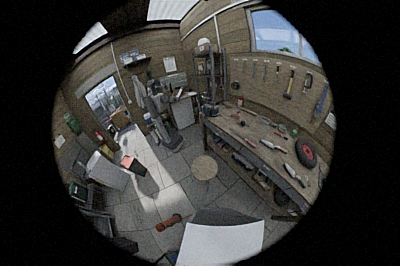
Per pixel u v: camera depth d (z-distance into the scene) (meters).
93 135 1.110
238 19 0.260
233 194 0.821
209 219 0.300
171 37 1.119
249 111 0.853
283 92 0.401
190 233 0.172
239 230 0.135
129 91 1.390
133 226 0.368
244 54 0.580
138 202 0.773
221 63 0.930
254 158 0.510
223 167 1.221
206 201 0.824
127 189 0.935
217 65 1.027
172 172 1.277
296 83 0.252
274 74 0.423
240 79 0.832
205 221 0.265
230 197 0.797
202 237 0.146
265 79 0.545
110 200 0.611
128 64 0.952
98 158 0.608
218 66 1.023
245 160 0.891
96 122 1.091
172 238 0.347
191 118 2.174
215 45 0.734
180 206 0.791
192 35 0.940
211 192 0.925
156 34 0.908
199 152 1.561
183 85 2.079
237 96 1.038
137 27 0.527
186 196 0.919
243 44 0.494
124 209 0.581
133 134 2.409
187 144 1.773
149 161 1.497
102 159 0.677
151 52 1.161
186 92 2.047
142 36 0.784
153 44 1.053
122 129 2.845
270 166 0.349
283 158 0.338
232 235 0.122
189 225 0.215
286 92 0.393
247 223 0.157
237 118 0.821
